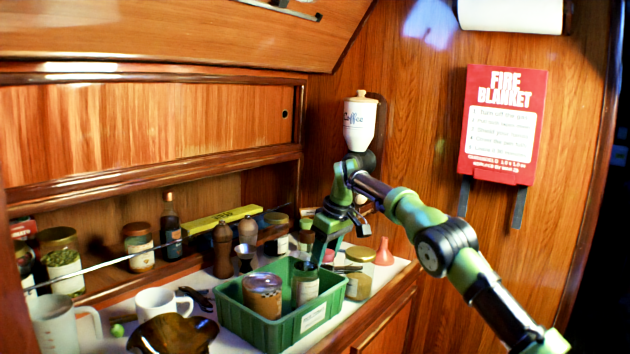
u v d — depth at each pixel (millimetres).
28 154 584
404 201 601
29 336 319
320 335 730
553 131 816
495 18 750
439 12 924
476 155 889
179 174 848
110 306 754
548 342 388
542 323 888
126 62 745
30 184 592
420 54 976
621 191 3034
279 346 654
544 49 795
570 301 832
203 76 848
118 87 710
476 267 486
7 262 297
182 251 1036
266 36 836
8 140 550
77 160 666
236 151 1016
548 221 853
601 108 743
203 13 669
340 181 784
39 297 719
